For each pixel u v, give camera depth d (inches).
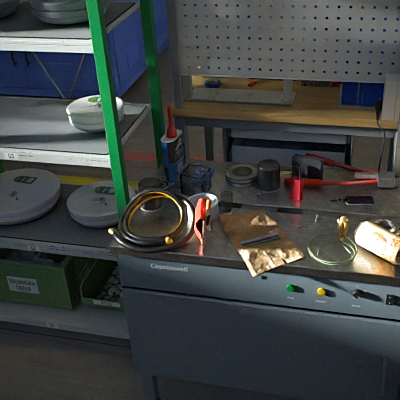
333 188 84.84
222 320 78.54
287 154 98.99
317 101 95.72
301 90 99.66
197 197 81.57
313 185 84.82
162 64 216.77
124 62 183.19
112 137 78.32
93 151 81.92
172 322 80.88
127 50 184.61
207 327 79.81
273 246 74.11
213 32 89.70
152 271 77.98
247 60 90.64
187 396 94.49
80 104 87.45
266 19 86.88
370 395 79.04
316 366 78.71
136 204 80.35
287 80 93.38
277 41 88.11
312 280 72.63
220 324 78.98
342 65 87.63
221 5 87.40
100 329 97.55
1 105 96.69
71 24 78.37
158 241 75.51
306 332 76.17
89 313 100.67
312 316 74.62
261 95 97.84
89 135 86.03
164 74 208.58
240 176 86.41
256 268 71.67
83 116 83.96
